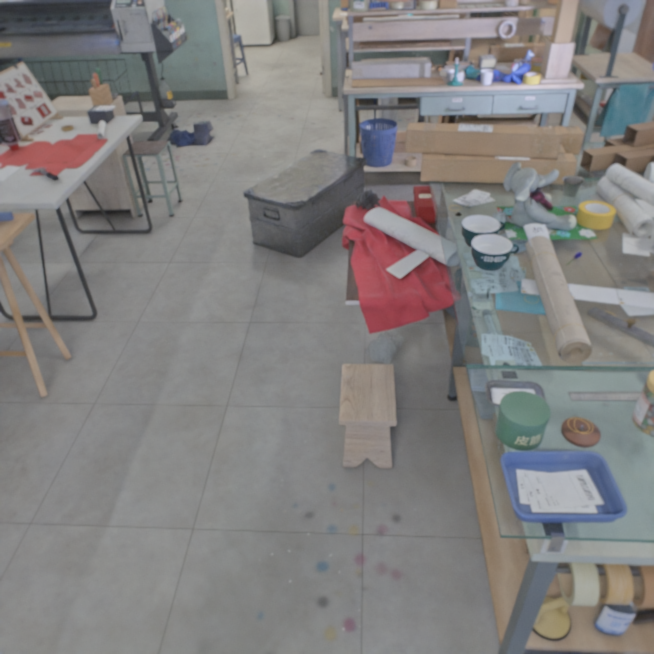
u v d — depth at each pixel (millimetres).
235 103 6048
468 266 1890
